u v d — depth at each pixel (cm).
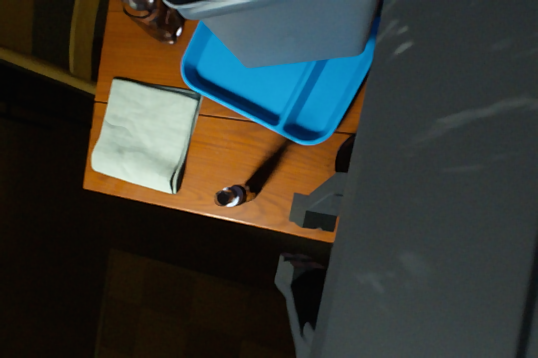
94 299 127.0
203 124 34.2
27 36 46.7
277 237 107.0
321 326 5.8
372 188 5.2
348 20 20.7
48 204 133.7
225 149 33.5
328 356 5.3
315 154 31.0
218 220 112.8
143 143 35.7
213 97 31.5
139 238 121.5
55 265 132.4
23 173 137.5
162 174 33.4
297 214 9.9
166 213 118.4
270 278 107.5
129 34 36.8
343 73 30.0
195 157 34.5
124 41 37.0
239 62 32.8
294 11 20.0
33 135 136.1
